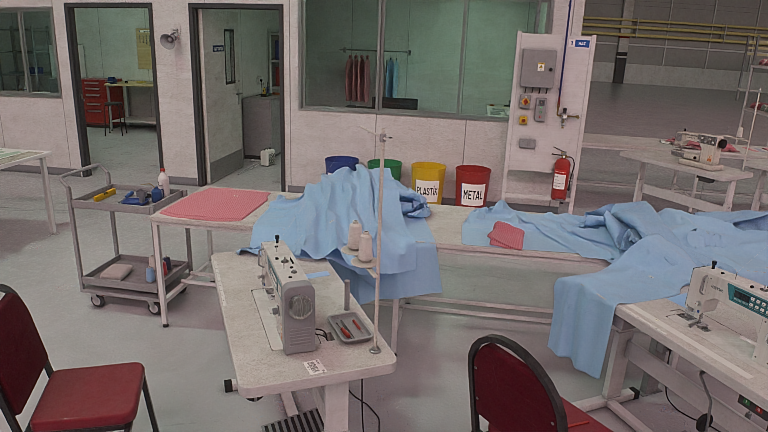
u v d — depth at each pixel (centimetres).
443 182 603.1
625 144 643.0
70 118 686.9
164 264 381.7
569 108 558.9
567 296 268.7
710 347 208.9
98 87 1033.2
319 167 652.3
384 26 599.0
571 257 298.1
